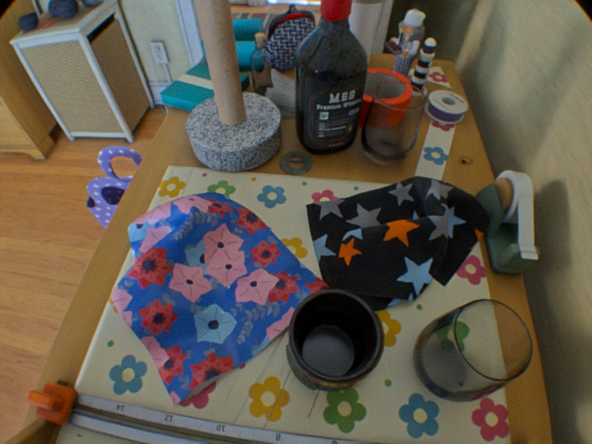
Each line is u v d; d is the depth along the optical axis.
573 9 0.301
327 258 0.376
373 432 0.280
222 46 0.352
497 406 0.288
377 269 0.362
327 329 0.326
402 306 0.346
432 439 0.275
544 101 0.388
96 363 0.312
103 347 0.322
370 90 0.538
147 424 0.283
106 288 0.359
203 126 0.450
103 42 1.286
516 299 0.348
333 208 0.409
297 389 0.302
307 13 0.541
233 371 0.311
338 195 0.433
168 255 0.338
